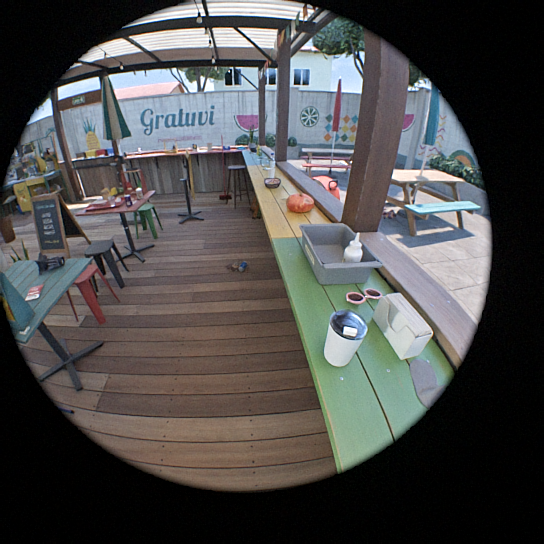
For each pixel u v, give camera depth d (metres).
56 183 4.800
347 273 0.755
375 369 0.501
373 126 0.798
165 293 2.144
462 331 0.502
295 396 1.279
